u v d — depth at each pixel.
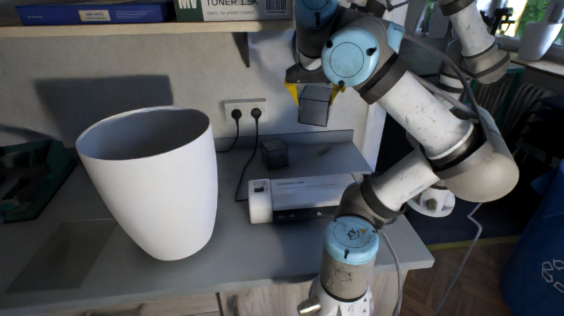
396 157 1.671
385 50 0.314
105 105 0.976
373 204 0.505
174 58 0.922
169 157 0.486
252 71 0.976
